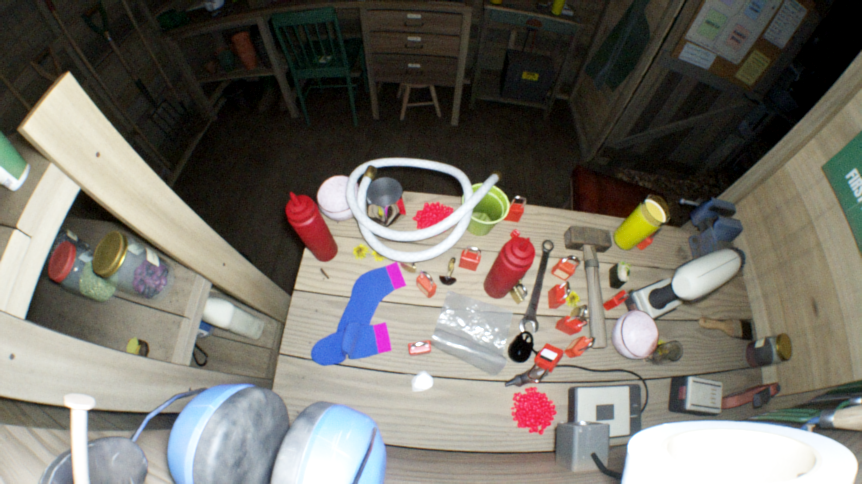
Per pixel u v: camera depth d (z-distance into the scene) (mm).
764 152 2389
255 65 1718
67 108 148
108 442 73
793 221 520
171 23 1205
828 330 375
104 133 198
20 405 132
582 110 2038
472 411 502
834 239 383
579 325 525
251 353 651
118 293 376
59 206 169
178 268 406
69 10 625
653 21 1103
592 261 601
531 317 575
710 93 1237
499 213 626
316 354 530
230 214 1654
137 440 160
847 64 2053
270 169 1812
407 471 291
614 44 1348
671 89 1293
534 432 485
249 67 1699
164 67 1435
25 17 404
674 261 651
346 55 1532
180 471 100
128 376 244
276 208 1682
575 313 564
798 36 715
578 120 2090
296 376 513
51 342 149
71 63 768
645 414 493
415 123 2022
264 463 146
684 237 685
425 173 1826
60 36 622
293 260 1543
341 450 124
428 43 1474
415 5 1273
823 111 366
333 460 118
